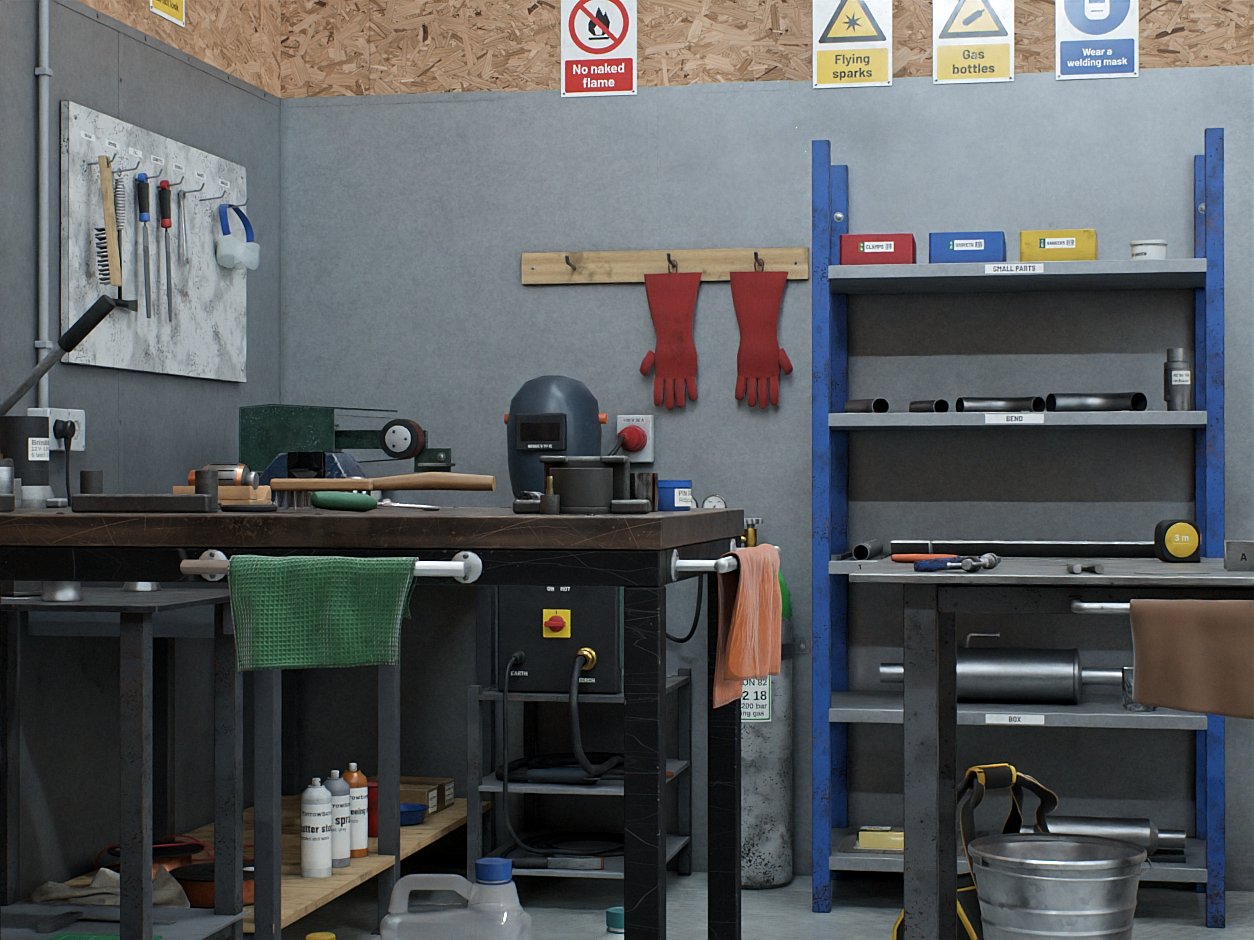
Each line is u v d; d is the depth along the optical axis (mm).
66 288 4531
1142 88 5376
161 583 4175
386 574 2344
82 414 4537
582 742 5644
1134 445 5377
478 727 5079
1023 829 5084
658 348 5553
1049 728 5414
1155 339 5368
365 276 5764
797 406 5539
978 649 5177
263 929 4094
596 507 2473
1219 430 4892
